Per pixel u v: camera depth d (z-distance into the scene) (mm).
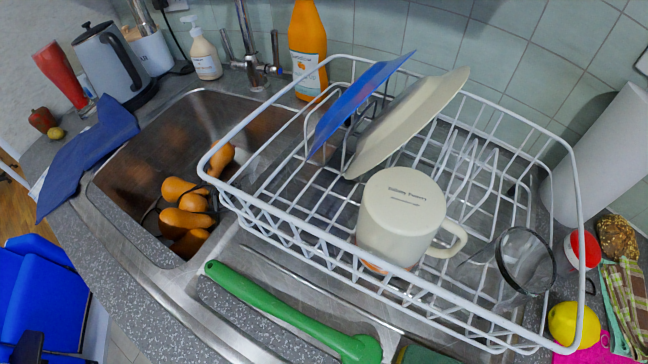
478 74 339
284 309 245
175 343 247
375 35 364
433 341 266
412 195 207
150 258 295
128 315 256
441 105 183
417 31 327
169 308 262
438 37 320
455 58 336
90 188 354
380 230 200
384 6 312
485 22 265
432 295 291
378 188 209
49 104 453
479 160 395
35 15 268
